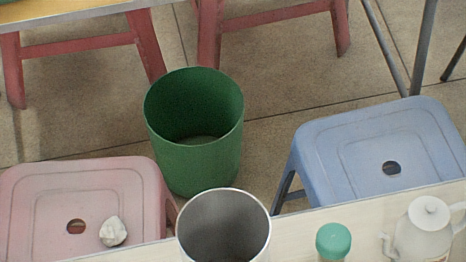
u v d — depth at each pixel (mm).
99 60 2355
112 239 1507
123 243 1526
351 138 1632
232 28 2187
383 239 1097
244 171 2143
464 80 2275
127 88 2299
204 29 2198
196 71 2051
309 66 2319
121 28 2416
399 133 1635
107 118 2247
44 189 1593
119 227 1516
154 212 1556
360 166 1597
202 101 2118
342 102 2249
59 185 1597
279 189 1768
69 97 2289
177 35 2395
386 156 1607
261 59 2338
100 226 1546
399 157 1605
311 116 2228
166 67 2334
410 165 1595
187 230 1097
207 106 2127
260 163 2155
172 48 2370
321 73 2304
